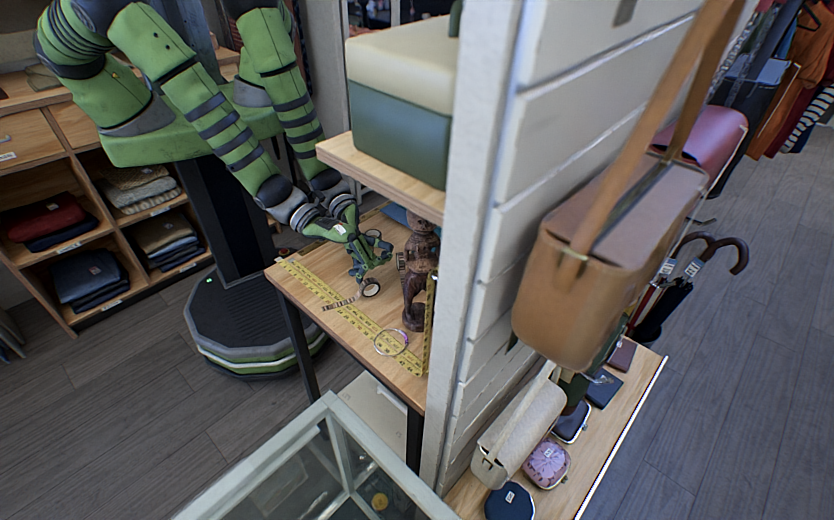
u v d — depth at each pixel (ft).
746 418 5.211
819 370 5.764
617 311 1.299
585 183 1.682
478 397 2.181
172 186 5.975
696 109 1.339
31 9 5.009
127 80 3.117
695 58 0.930
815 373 5.726
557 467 3.037
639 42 1.345
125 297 6.217
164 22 2.091
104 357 5.737
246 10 2.333
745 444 4.961
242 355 4.855
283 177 2.617
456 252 1.359
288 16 3.274
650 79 1.643
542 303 1.306
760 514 4.396
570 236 1.185
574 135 1.307
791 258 7.570
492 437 2.292
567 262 1.144
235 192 4.875
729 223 8.362
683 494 4.532
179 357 5.756
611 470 4.710
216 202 4.810
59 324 6.157
